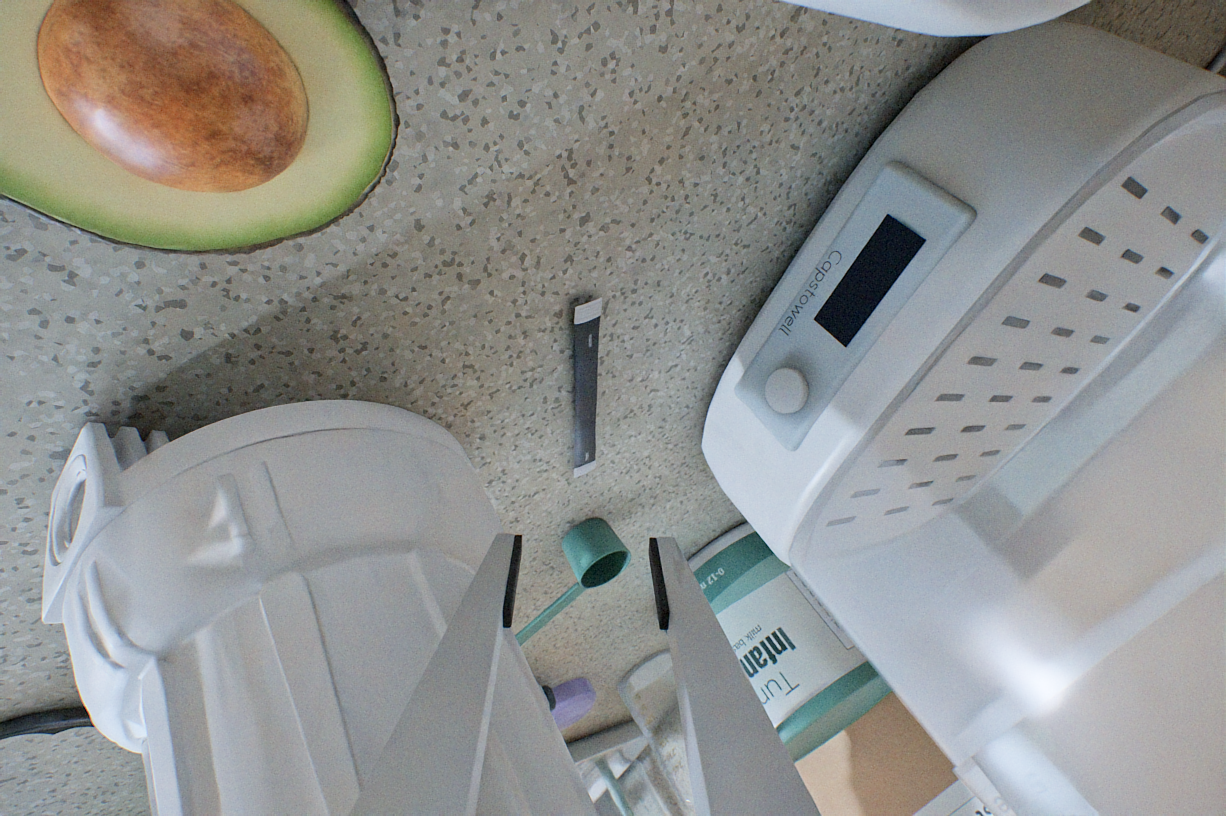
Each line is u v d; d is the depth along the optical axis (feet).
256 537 0.557
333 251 0.682
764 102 0.828
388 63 0.593
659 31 0.699
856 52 0.848
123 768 1.084
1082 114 0.779
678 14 0.696
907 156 0.888
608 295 0.916
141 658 0.553
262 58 0.416
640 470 1.262
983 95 0.844
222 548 0.551
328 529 0.578
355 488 0.604
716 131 0.821
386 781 0.376
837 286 0.940
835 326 0.942
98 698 0.574
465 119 0.659
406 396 0.858
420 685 0.443
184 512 0.568
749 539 1.637
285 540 0.561
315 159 0.488
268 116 0.424
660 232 0.887
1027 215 0.784
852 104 0.904
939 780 1.848
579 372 0.962
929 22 0.312
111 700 0.574
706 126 0.809
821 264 0.961
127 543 0.569
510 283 0.820
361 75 0.468
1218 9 1.192
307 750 0.482
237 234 0.498
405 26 0.580
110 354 0.641
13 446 0.654
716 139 0.830
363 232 0.685
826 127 0.909
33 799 1.024
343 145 0.490
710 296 1.025
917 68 0.920
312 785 0.477
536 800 0.508
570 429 1.073
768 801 0.375
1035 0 0.324
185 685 0.543
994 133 0.824
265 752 0.493
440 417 0.913
